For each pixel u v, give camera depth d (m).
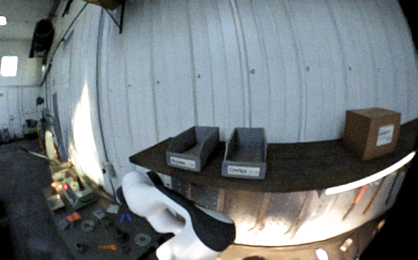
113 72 0.890
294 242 0.274
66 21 1.846
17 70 3.636
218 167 0.333
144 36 0.732
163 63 0.670
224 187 0.265
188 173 0.318
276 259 0.259
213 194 0.516
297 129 0.398
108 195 1.081
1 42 2.279
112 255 0.398
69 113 1.590
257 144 0.413
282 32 0.401
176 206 0.239
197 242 0.143
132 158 0.412
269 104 0.451
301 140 0.374
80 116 1.270
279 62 0.420
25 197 0.939
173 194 0.275
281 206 0.361
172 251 0.145
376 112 0.109
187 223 0.189
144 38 0.733
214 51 0.546
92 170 1.289
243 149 0.415
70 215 0.638
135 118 0.802
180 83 0.635
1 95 2.707
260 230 0.351
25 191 1.085
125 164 0.911
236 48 0.501
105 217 0.744
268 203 0.392
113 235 0.579
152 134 0.742
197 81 0.593
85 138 1.281
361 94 0.224
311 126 0.367
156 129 0.710
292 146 0.359
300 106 0.386
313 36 0.332
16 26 2.434
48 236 0.528
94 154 1.166
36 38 2.129
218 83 0.548
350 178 0.104
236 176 0.273
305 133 0.380
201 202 0.548
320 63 0.334
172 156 0.362
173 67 0.646
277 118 0.439
